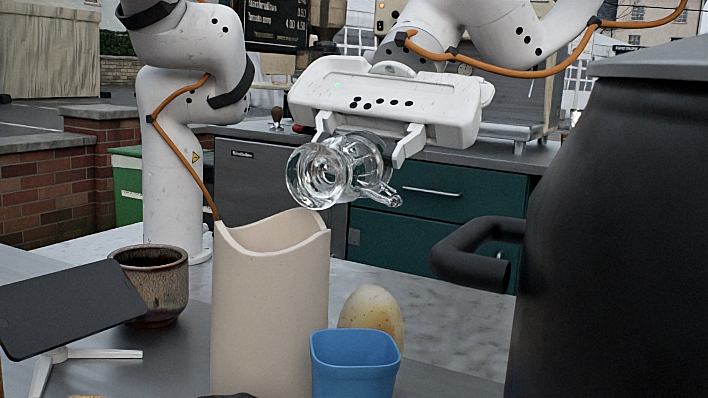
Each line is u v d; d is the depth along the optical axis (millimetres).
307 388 508
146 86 913
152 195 951
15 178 3265
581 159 206
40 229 3455
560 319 191
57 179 3510
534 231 221
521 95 2161
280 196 2192
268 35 2506
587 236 181
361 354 484
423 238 1978
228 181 2284
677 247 150
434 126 590
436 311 849
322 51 2587
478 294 925
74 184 3623
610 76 207
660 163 166
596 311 172
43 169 3415
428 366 642
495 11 640
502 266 243
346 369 419
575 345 181
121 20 815
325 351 478
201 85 884
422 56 630
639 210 166
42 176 3416
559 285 193
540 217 216
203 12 835
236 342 488
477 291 938
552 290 198
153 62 860
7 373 567
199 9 838
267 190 2213
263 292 475
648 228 160
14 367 579
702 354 139
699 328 139
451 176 1903
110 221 3846
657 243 155
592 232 179
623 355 161
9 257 887
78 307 591
